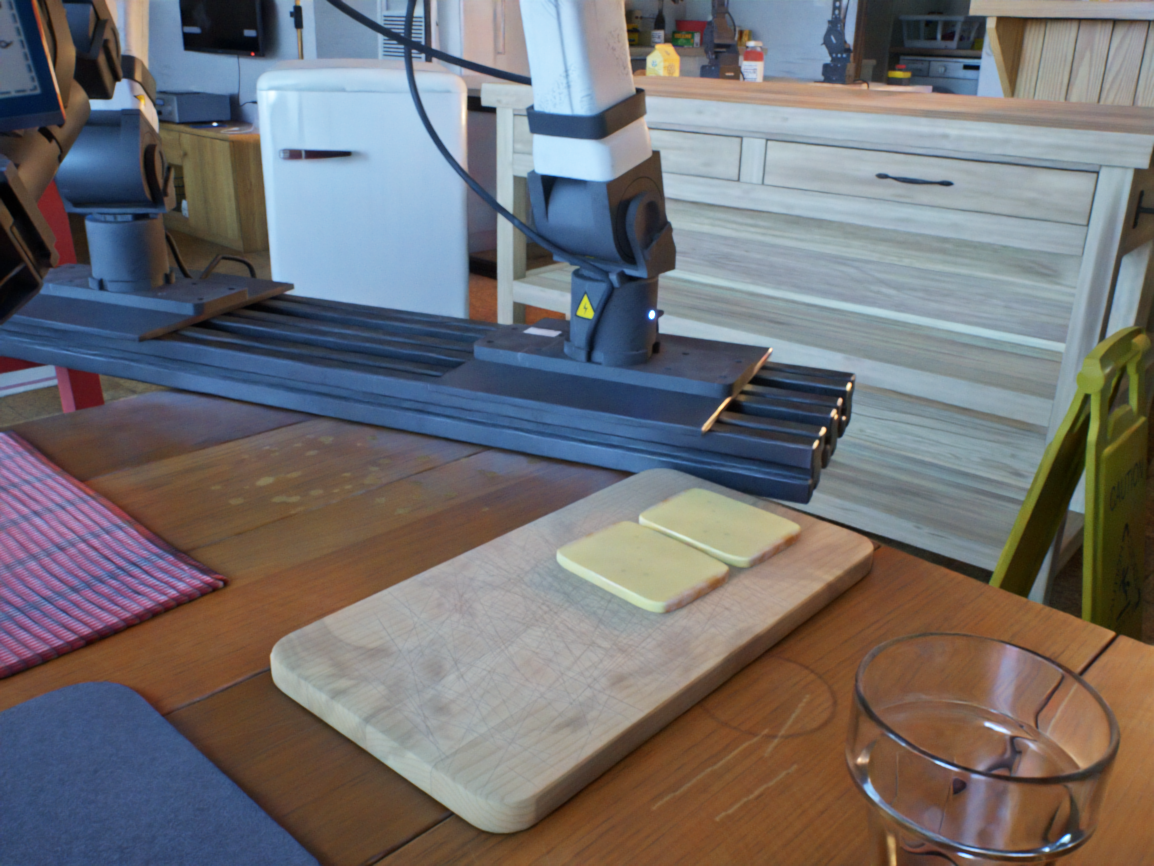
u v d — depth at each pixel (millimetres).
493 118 4728
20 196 660
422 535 619
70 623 516
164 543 595
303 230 2873
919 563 602
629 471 710
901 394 2331
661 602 512
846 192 1951
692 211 2539
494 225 4904
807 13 5746
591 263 741
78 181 851
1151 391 2287
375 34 4844
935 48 6846
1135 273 1926
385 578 571
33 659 487
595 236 695
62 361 882
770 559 568
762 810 410
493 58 4636
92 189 857
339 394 790
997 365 1999
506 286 2555
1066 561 2006
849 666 504
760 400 732
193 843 382
